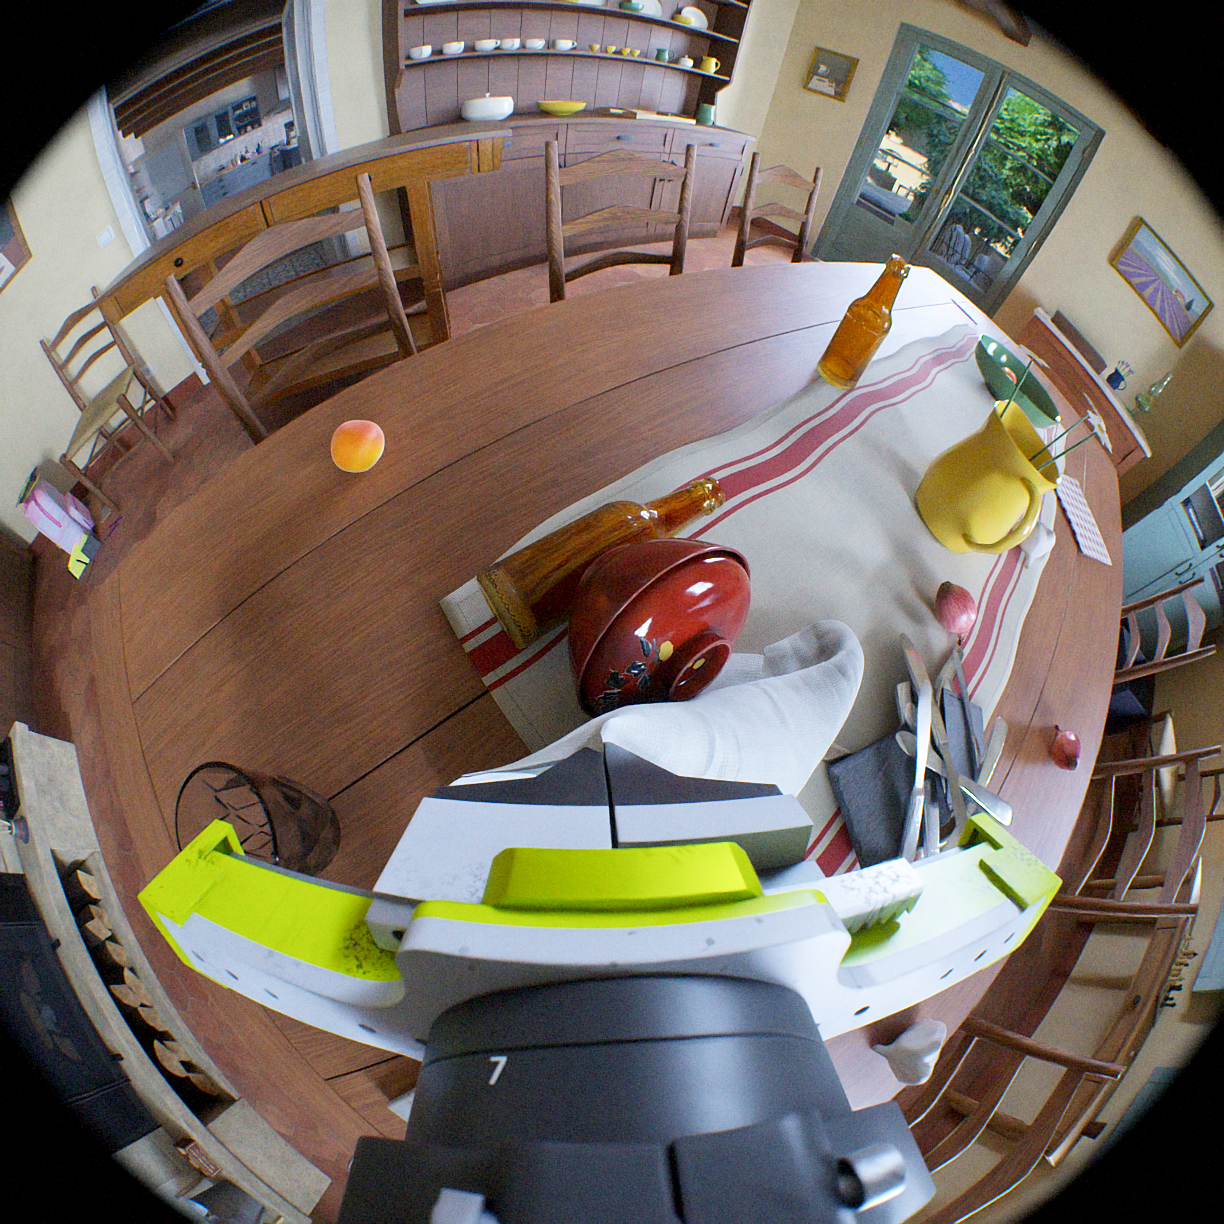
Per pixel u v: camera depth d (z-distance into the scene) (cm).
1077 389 112.4
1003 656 34.7
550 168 51.2
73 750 71.0
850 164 151.8
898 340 56.2
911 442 44.5
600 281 177.0
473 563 32.6
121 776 21.4
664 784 9.5
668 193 166.7
